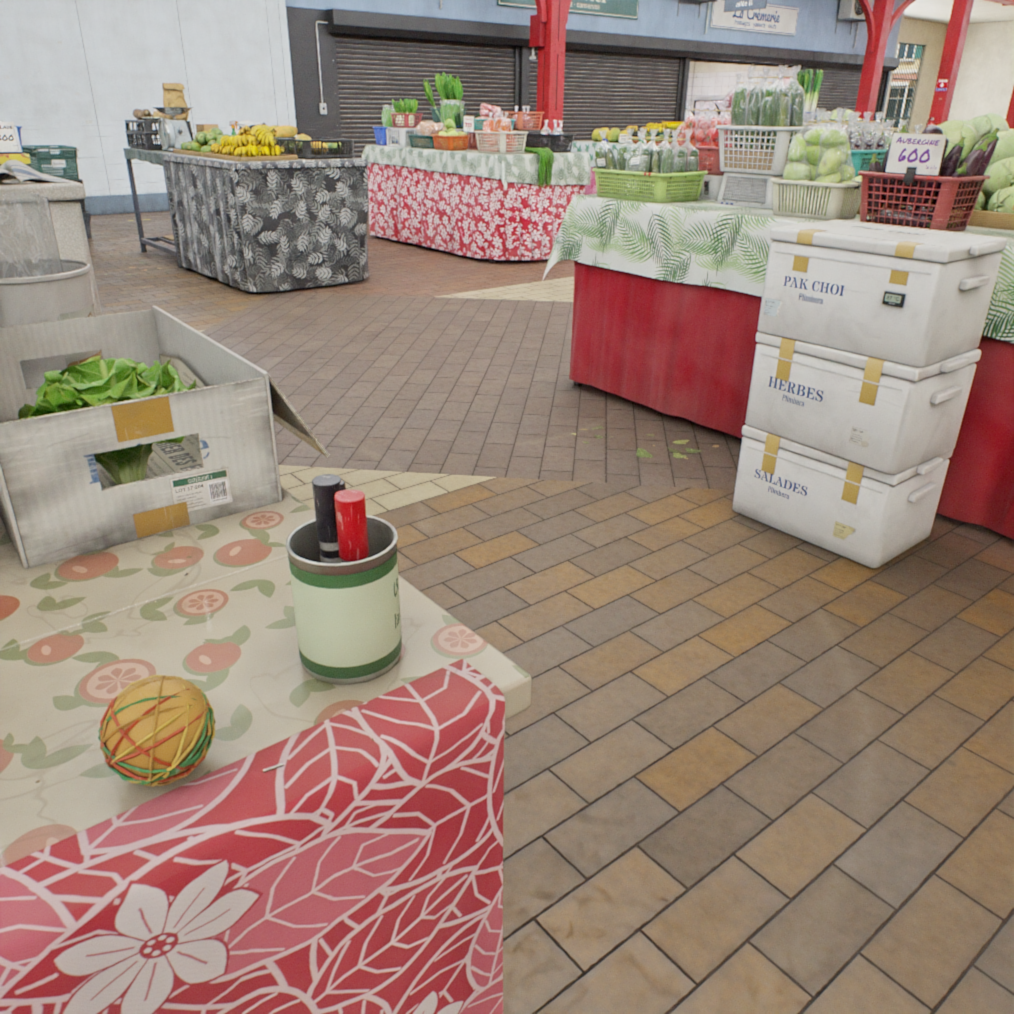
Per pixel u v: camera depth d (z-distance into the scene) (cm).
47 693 55.9
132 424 71.9
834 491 247.3
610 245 356.8
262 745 51.5
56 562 71.9
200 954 46.6
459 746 55.0
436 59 1276.3
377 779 51.0
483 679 57.5
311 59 1150.8
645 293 350.5
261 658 59.7
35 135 952.3
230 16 1036.5
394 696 55.8
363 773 50.2
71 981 41.8
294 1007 54.0
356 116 1227.2
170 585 68.7
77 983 42.1
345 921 54.1
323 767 49.7
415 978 60.8
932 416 232.1
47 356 98.1
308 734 52.3
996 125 299.8
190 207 632.2
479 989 66.9
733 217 307.1
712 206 330.7
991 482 259.5
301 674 58.0
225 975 48.5
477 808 58.5
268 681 57.3
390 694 56.0
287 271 595.2
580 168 726.2
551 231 725.2
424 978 61.6
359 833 52.0
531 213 710.0
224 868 45.9
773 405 256.2
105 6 952.0
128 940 43.4
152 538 76.1
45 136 958.7
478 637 62.3
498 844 61.9
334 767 49.7
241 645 61.1
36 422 67.3
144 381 81.1
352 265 624.1
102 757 50.5
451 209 744.1
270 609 65.5
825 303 233.9
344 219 610.1
